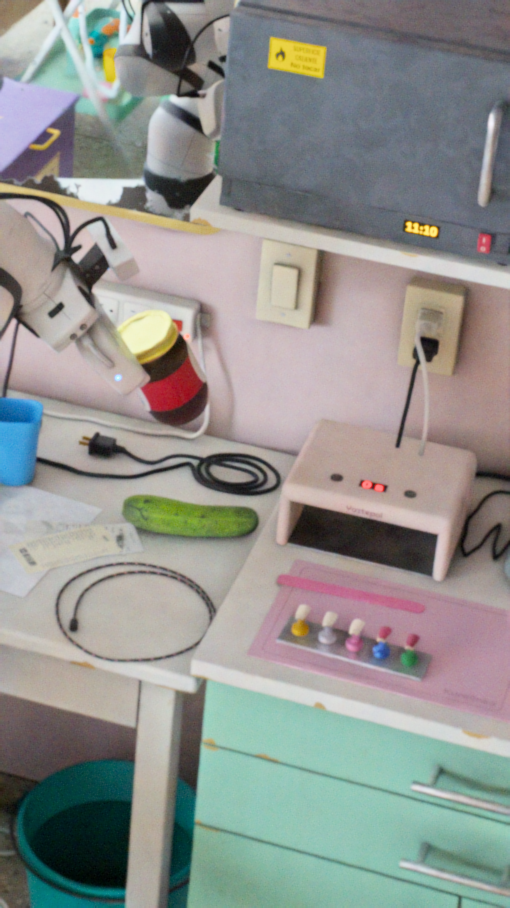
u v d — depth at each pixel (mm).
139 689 2504
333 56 2247
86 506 2709
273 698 2400
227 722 2435
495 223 2274
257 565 2559
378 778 2405
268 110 2296
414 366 2635
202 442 2865
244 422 2866
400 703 2353
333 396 2807
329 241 2366
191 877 2555
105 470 2787
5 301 2286
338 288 2735
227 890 2547
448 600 2524
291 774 2440
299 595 2510
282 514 2576
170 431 2871
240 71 2286
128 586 2569
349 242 2359
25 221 2317
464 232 2317
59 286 2343
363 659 2405
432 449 2650
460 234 2320
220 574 2605
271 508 2739
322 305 2753
